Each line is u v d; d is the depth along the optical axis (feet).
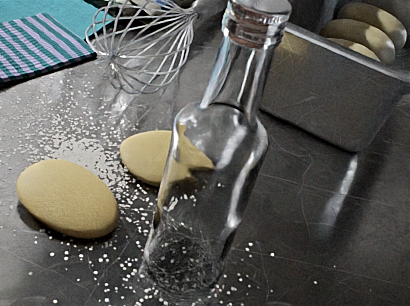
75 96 1.579
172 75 1.778
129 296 1.113
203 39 2.009
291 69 1.577
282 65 1.584
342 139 1.628
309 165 1.575
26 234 1.173
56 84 1.603
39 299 1.063
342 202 1.483
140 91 1.565
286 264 1.270
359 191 1.535
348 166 1.612
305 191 1.483
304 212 1.419
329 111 1.595
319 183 1.523
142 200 1.325
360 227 1.422
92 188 1.251
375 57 1.842
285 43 1.525
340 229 1.400
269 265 1.257
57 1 1.957
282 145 1.620
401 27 2.124
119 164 1.403
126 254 1.191
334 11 2.349
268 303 1.175
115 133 1.493
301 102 1.624
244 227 1.331
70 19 1.881
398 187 1.588
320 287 1.241
